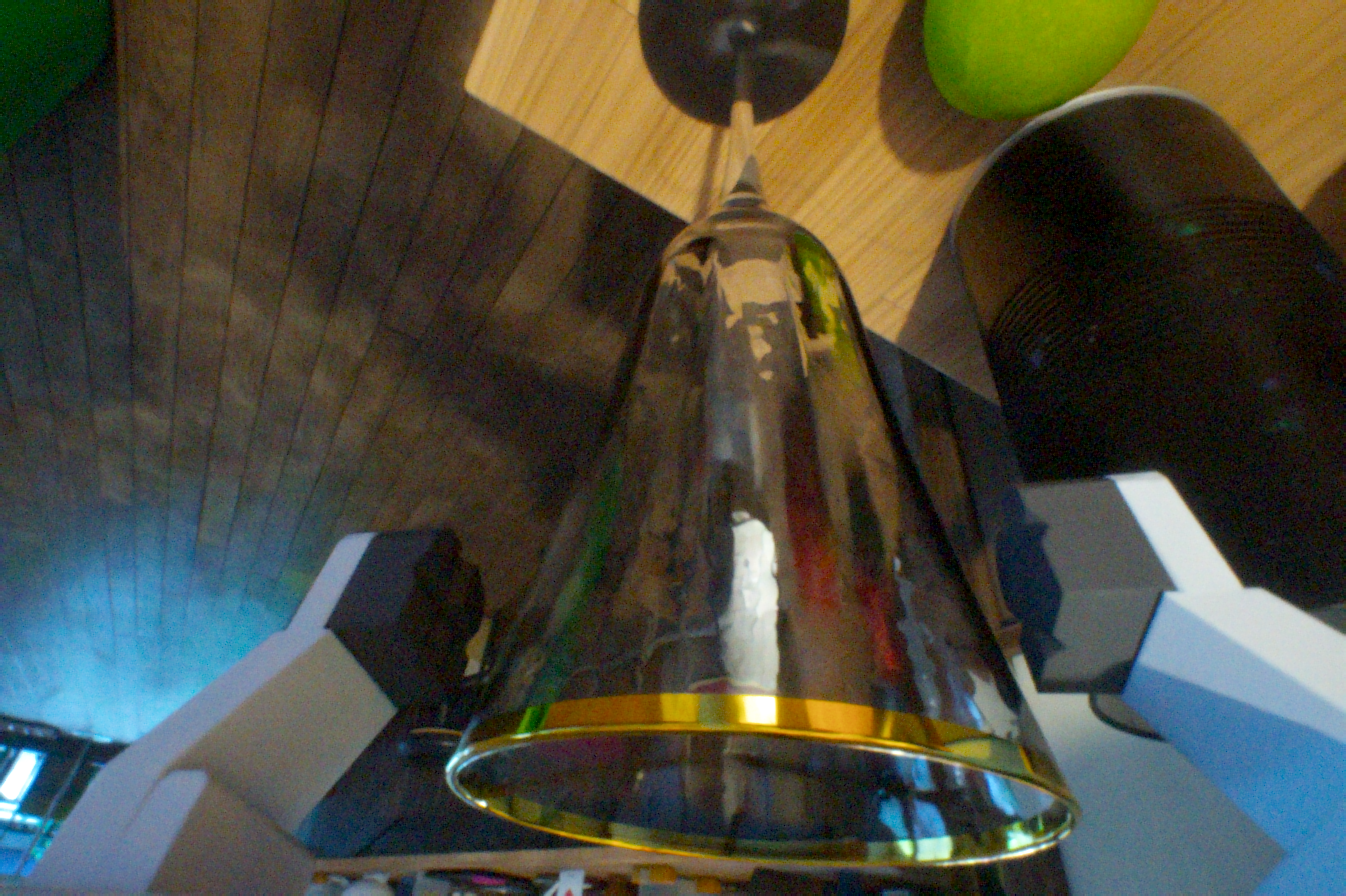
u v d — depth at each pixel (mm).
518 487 2043
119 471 2158
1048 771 67
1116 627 66
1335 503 144
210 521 2370
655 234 1312
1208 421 166
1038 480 211
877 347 1492
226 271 1473
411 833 2839
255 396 1804
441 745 2136
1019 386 225
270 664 77
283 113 1182
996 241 254
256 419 1883
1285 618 58
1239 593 60
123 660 3691
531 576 2501
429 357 1632
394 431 1875
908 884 1510
